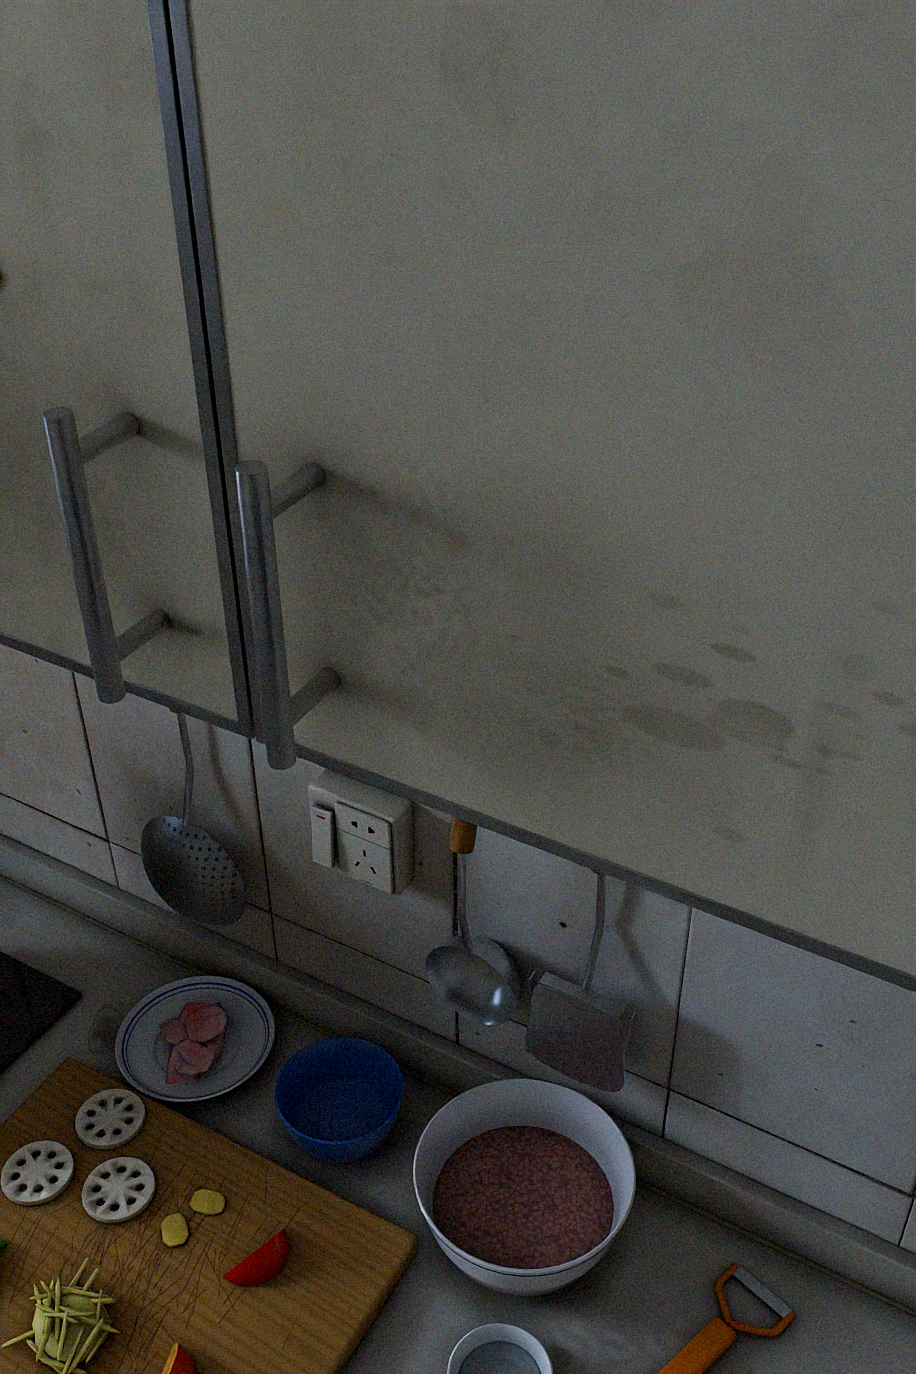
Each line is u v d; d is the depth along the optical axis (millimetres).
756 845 510
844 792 477
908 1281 1069
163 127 478
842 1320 1080
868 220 373
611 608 487
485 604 517
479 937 1127
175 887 1254
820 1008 990
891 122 358
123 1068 1261
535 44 395
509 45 400
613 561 476
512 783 560
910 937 495
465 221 437
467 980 1170
